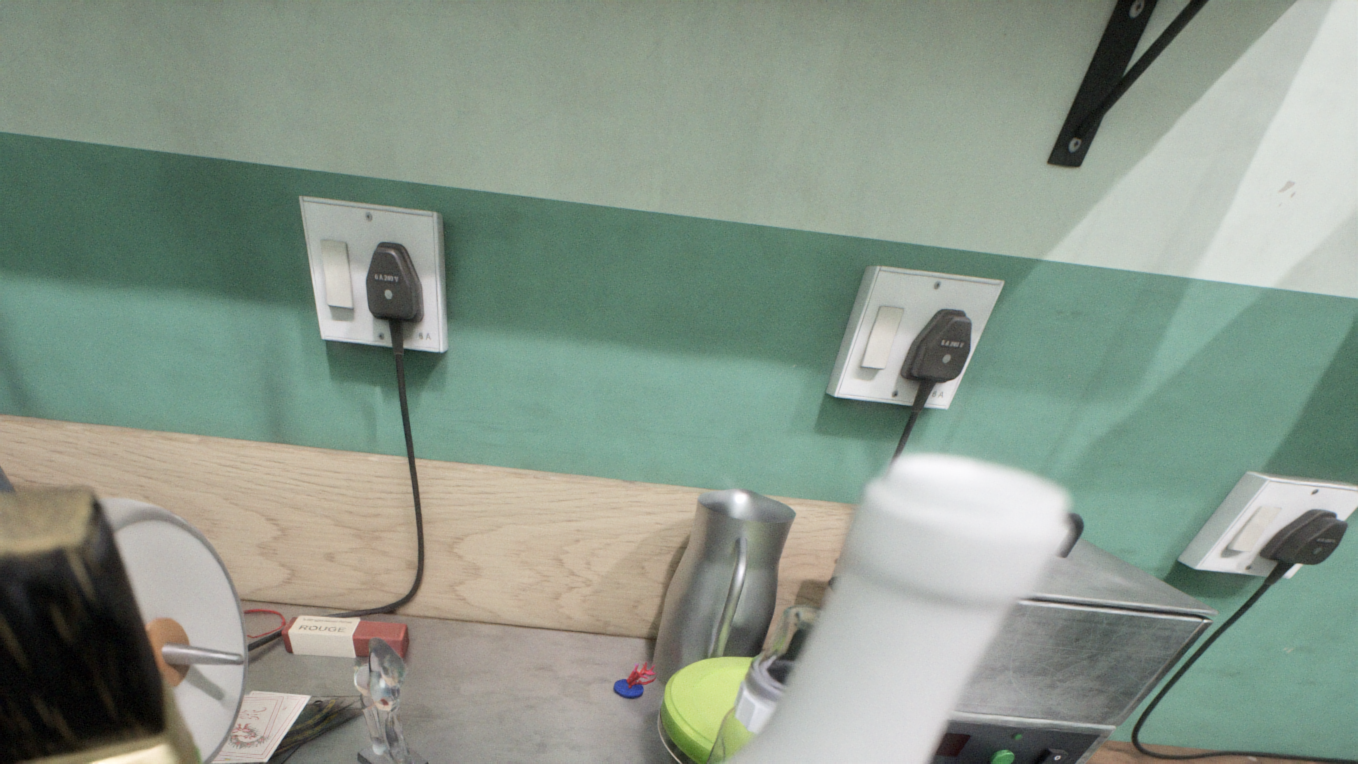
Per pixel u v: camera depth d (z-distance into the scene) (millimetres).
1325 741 742
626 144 415
